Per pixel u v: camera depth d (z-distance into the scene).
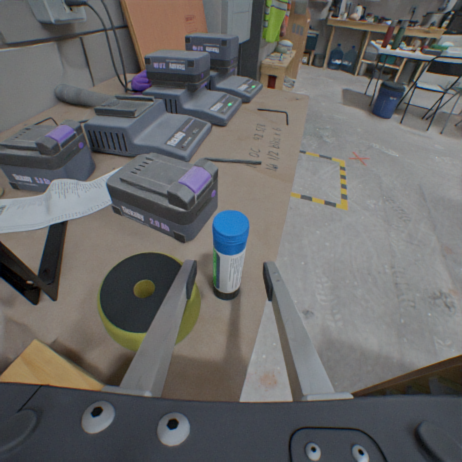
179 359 0.195
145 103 0.404
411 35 3.691
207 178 0.261
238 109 0.532
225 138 0.447
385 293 1.217
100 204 0.316
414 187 1.894
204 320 0.220
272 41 2.533
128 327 0.180
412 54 2.576
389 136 2.545
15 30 0.444
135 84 0.566
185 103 0.473
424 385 0.533
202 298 0.235
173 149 0.366
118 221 0.298
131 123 0.359
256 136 0.458
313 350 0.090
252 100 0.593
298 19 3.200
